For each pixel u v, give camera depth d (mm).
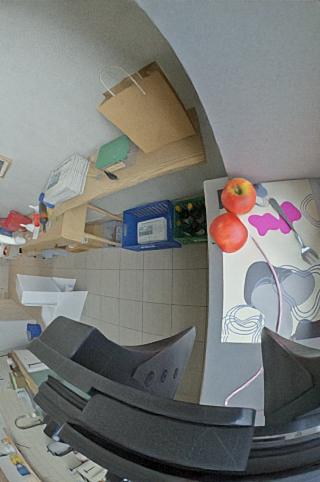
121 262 1741
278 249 249
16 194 1097
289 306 220
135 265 1642
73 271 2182
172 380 82
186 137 491
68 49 213
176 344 88
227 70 90
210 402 244
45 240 1149
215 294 298
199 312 1248
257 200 281
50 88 347
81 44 209
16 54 142
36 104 396
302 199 232
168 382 77
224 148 210
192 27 50
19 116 419
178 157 493
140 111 378
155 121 424
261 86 96
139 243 1593
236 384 232
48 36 135
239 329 258
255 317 249
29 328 2522
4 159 635
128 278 1659
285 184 253
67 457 458
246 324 254
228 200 259
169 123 430
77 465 400
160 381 68
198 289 1291
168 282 1434
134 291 1596
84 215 1210
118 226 1700
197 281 1307
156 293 1473
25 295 1258
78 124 566
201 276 1298
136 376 51
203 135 654
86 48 229
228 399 228
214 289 301
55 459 379
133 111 375
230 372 246
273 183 267
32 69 235
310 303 199
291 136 150
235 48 63
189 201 1237
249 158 221
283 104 108
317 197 216
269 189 270
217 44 64
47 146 662
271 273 249
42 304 1455
